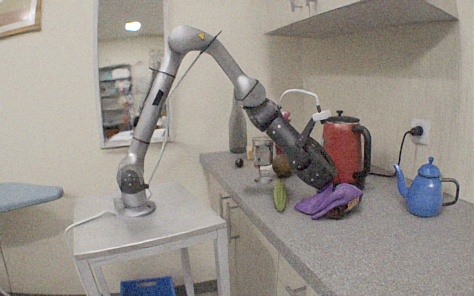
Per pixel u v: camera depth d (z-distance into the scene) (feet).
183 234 1.932
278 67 4.763
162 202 2.468
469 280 1.020
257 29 4.524
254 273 2.963
